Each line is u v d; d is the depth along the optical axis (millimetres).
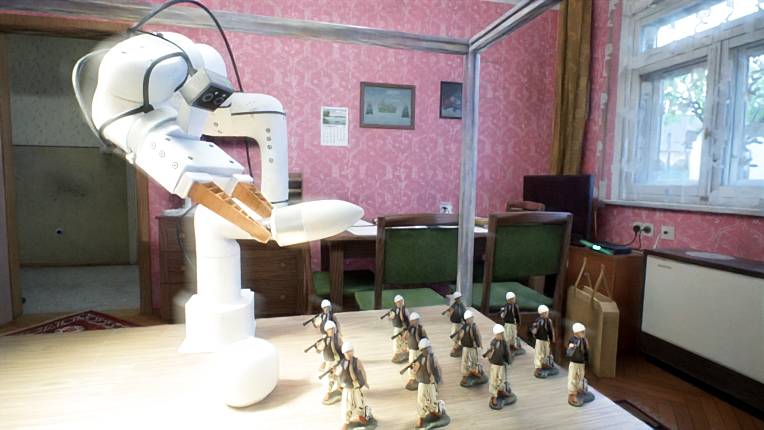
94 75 4026
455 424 479
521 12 686
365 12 2857
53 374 586
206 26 755
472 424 480
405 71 2957
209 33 2642
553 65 3224
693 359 1810
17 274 2615
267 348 532
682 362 1856
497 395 535
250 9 2686
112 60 395
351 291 1911
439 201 3101
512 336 678
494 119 3147
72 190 4066
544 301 1761
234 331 688
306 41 2783
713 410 1630
